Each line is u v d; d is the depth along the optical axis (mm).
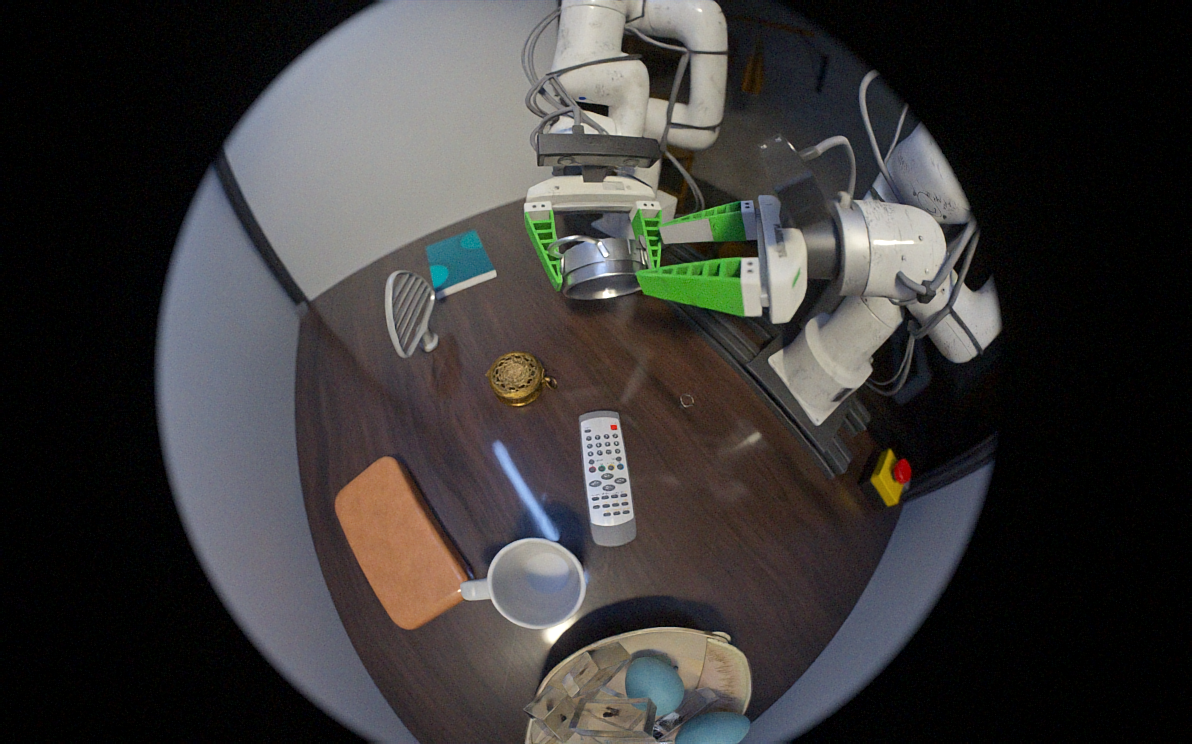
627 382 427
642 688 167
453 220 694
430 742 126
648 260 294
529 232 295
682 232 260
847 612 208
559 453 370
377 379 429
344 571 259
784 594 250
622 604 267
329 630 183
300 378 429
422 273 578
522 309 507
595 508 312
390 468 321
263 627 92
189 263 135
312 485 320
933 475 224
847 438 363
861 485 308
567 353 455
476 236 623
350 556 273
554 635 246
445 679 198
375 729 97
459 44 322
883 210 106
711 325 436
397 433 379
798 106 742
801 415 342
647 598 270
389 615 219
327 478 330
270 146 236
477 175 633
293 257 454
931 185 68
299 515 276
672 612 258
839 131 660
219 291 219
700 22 148
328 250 516
